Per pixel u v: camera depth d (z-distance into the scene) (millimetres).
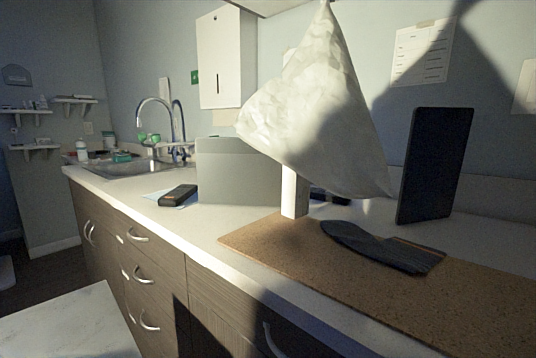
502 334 260
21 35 1788
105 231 996
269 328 389
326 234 493
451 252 432
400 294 321
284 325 366
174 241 514
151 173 1102
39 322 417
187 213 621
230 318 467
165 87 1504
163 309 707
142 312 827
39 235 2071
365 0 703
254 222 553
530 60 514
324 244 453
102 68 2191
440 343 250
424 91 650
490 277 356
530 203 542
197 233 509
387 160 743
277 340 384
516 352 240
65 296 479
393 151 728
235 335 466
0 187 2284
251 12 887
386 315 286
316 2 799
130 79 1859
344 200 671
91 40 2097
